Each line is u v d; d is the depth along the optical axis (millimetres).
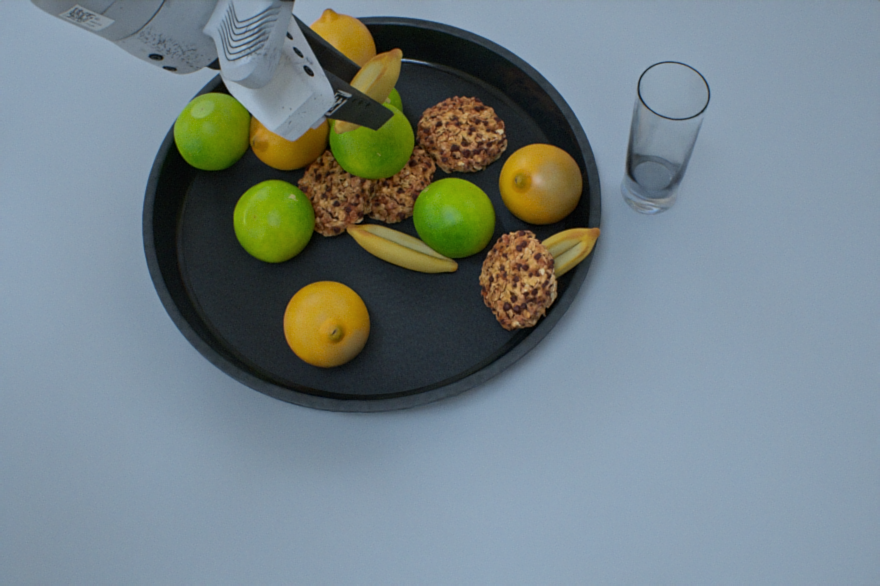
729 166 897
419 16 974
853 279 849
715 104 926
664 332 832
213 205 887
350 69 733
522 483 783
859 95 929
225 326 839
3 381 826
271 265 861
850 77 938
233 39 554
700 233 870
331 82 662
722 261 858
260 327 838
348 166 821
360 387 815
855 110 922
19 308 854
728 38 958
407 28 926
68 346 838
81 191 901
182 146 852
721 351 824
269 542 767
